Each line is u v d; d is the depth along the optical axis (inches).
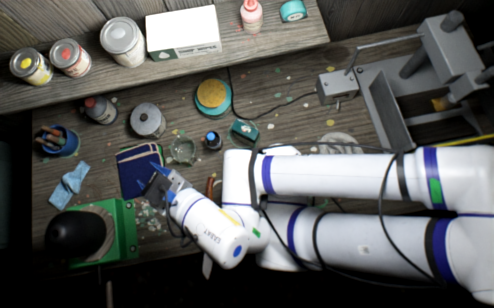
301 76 67.79
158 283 87.64
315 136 63.50
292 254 46.18
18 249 90.94
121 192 64.07
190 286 86.50
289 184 42.69
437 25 49.64
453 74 46.99
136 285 88.12
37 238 63.49
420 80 64.15
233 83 69.07
